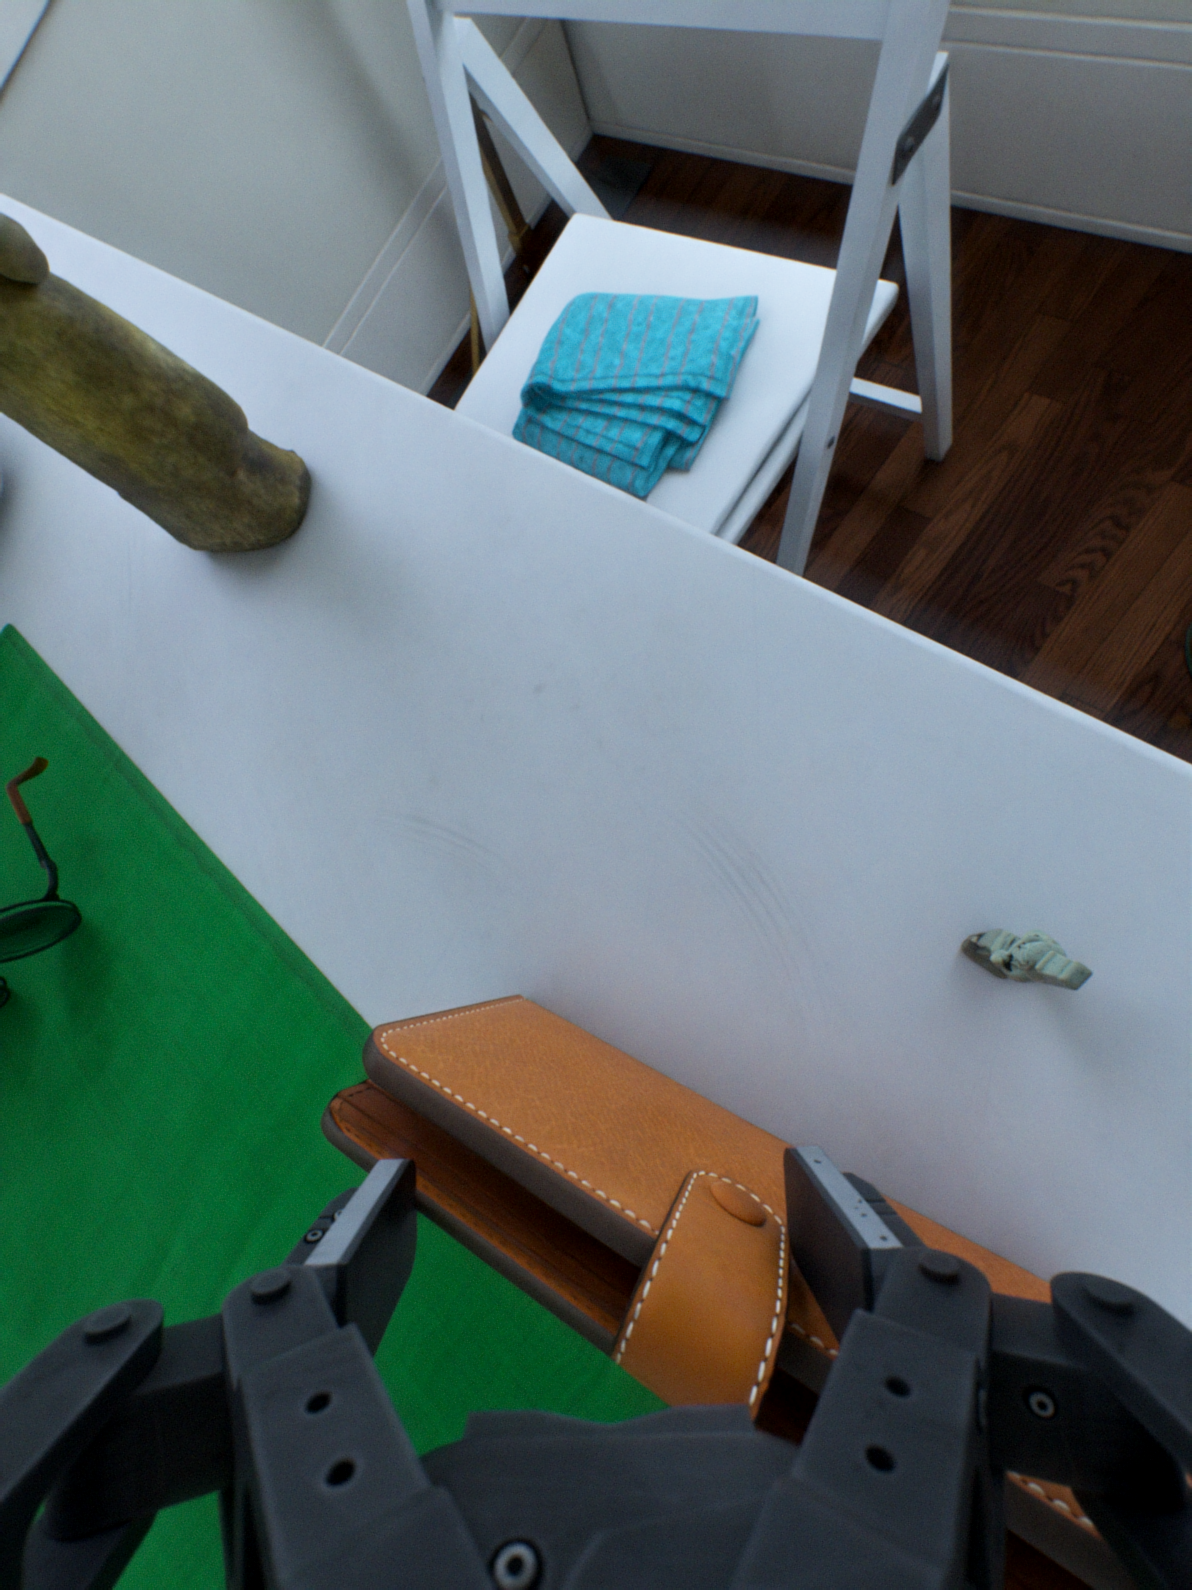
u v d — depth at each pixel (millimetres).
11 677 388
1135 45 725
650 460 573
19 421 253
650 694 237
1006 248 938
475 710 264
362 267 1098
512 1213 131
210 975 292
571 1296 117
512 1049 167
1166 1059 168
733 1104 205
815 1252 111
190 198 886
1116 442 847
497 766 256
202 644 332
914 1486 51
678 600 239
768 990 206
